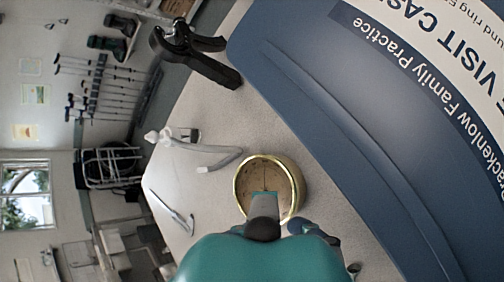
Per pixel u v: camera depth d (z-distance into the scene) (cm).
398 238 9.4
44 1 93.6
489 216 5.1
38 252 114.3
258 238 6.9
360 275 20.4
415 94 9.2
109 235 145.4
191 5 162.1
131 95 218.6
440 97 8.1
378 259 19.2
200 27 175.9
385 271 18.2
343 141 12.4
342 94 12.4
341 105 12.3
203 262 5.5
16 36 91.6
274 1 15.7
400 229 9.4
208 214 40.5
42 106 160.7
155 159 56.4
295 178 24.6
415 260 8.3
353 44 11.7
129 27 160.9
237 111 35.3
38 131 174.3
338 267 5.4
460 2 5.9
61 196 180.3
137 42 192.7
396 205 9.8
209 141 40.0
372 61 10.9
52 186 178.5
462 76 6.9
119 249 142.1
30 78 130.1
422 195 8.7
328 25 12.7
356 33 11.4
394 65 10.0
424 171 8.8
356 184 11.7
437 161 8.2
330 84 12.9
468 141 6.8
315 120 13.7
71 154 227.9
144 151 253.3
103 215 205.7
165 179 52.5
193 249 6.4
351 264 21.2
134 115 243.9
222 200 37.7
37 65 128.4
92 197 211.5
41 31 110.6
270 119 30.9
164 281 155.4
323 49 13.1
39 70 133.4
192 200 44.2
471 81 6.5
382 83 10.6
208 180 40.3
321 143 13.4
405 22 9.1
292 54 14.8
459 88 7.1
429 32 8.1
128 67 208.7
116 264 139.2
